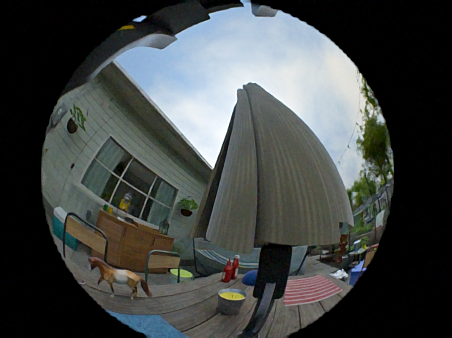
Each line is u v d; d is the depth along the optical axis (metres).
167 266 0.653
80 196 0.701
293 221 0.074
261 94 0.289
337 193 0.080
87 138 0.845
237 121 0.264
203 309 0.171
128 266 0.857
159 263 0.602
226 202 0.132
